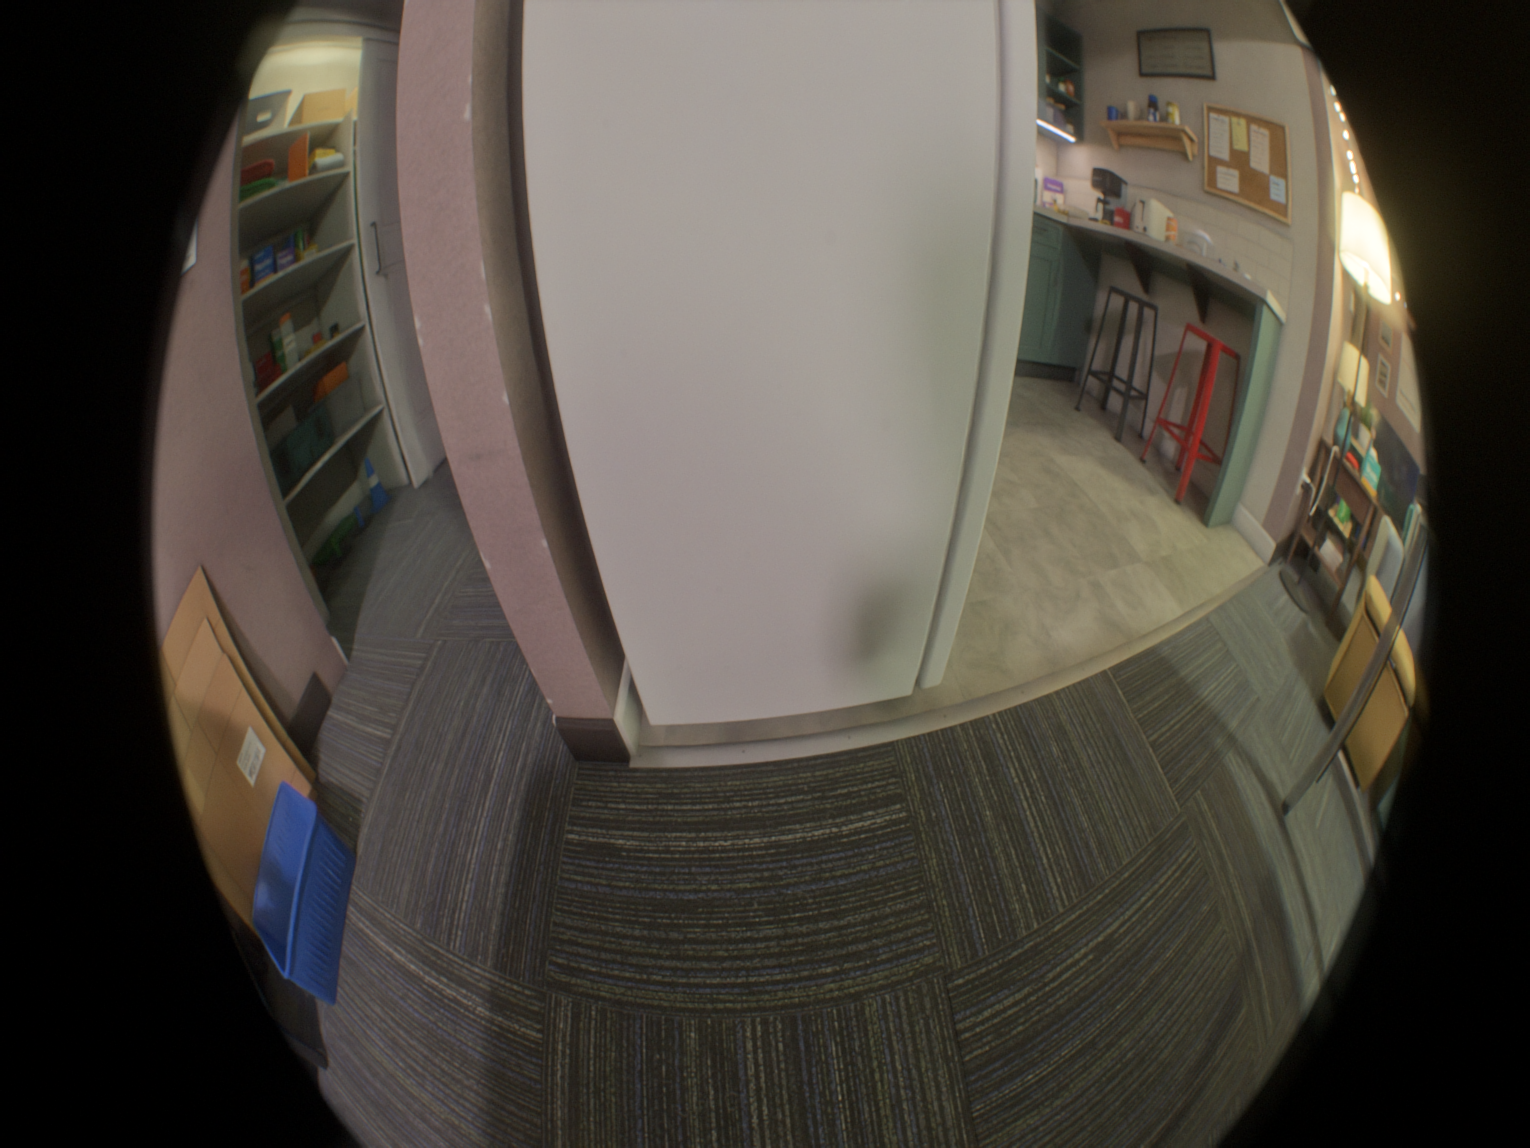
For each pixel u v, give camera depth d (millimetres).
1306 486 698
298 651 442
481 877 430
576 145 266
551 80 227
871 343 396
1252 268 718
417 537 1126
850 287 367
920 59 260
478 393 329
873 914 462
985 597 910
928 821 556
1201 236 1000
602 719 584
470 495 380
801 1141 235
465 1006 264
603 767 623
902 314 384
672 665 582
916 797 588
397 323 1151
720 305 362
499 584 443
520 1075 225
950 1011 344
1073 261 1858
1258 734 439
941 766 623
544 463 424
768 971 410
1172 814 436
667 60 245
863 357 402
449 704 661
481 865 445
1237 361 891
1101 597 874
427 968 273
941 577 578
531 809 542
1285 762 335
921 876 494
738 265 347
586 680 540
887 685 666
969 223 341
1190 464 1123
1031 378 2270
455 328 292
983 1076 263
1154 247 1133
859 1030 345
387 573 966
